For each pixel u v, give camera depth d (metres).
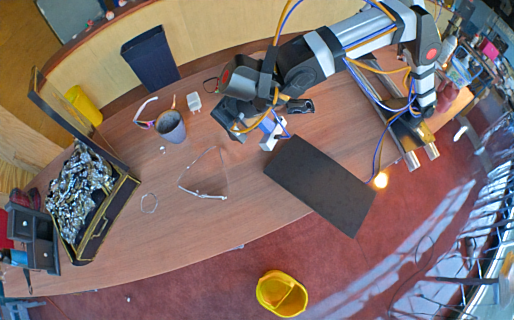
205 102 0.580
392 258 1.239
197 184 0.471
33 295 0.277
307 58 0.230
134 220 0.437
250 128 0.321
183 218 0.438
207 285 1.263
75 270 0.365
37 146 1.112
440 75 0.641
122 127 0.568
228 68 0.271
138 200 0.459
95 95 1.905
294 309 1.025
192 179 0.477
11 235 0.197
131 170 0.497
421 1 0.322
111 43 1.485
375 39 0.183
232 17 1.969
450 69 0.591
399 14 0.155
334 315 1.108
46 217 0.376
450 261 1.101
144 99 0.613
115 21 1.236
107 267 0.380
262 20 2.160
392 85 0.555
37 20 0.849
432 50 0.180
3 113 0.591
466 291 0.880
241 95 0.286
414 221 1.340
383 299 1.102
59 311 0.965
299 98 0.568
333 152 0.489
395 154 0.478
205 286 1.260
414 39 0.183
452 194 1.384
